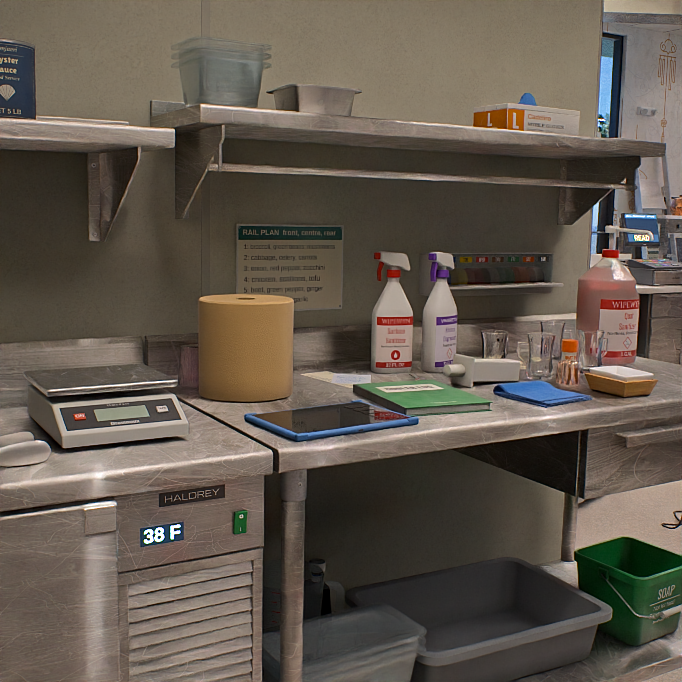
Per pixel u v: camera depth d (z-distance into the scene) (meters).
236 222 2.090
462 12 2.332
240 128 1.820
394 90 2.259
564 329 2.611
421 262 2.356
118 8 1.892
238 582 1.470
